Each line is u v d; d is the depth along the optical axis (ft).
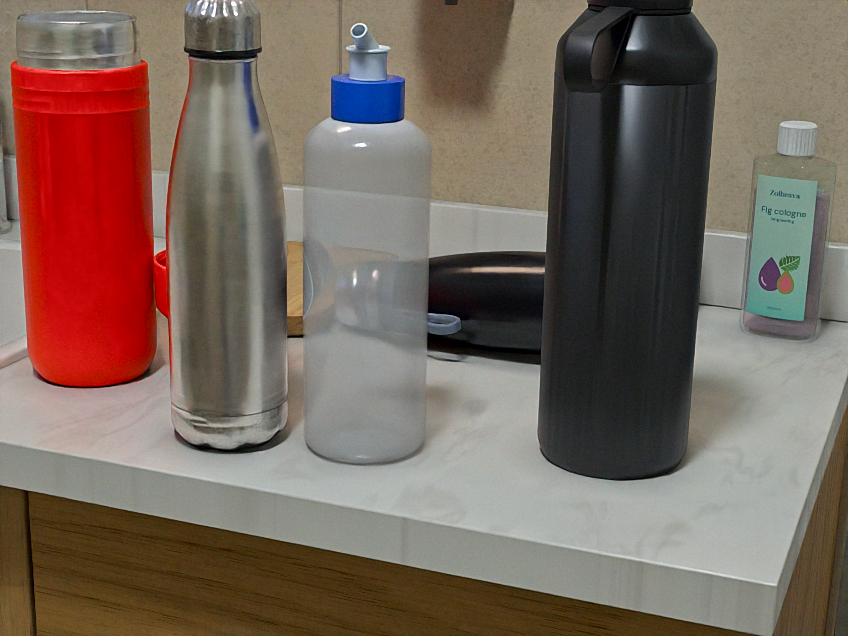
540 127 3.954
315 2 4.094
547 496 2.668
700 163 2.610
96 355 3.117
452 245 4.078
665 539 2.507
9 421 2.965
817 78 3.658
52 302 3.087
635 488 2.711
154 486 2.759
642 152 2.550
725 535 2.527
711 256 3.819
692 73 2.536
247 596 2.876
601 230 2.605
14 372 3.246
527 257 3.347
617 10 2.501
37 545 3.038
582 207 2.615
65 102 2.954
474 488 2.695
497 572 2.538
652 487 2.717
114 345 3.127
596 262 2.625
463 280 3.360
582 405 2.711
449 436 2.938
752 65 3.707
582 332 2.675
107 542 2.968
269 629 2.878
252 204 2.689
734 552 2.465
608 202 2.586
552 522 2.563
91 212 3.027
